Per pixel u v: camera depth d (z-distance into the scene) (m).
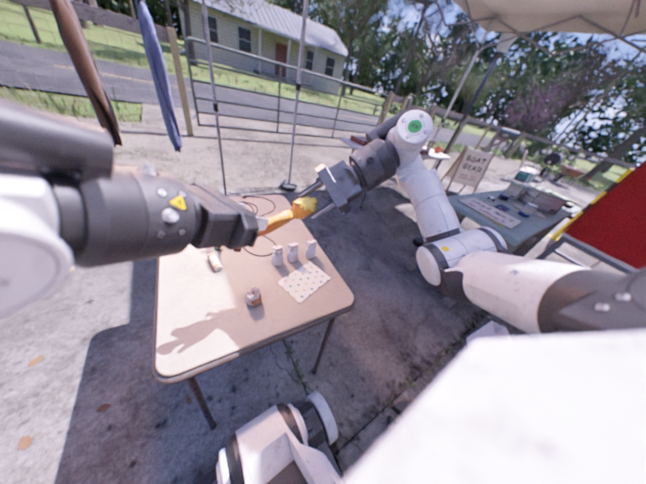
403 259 2.135
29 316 1.054
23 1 2.119
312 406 0.859
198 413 0.918
